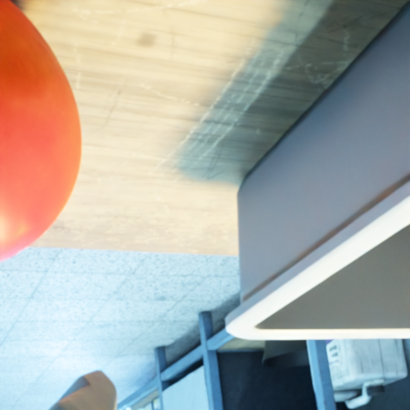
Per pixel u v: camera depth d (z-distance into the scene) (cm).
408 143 17.7
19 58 14.5
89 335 371.7
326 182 20.8
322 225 20.9
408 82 17.8
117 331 371.3
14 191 14.8
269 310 23.5
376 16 18.9
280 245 22.9
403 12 18.3
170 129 22.7
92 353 404.9
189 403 370.3
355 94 19.7
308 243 21.5
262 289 22.7
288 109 22.4
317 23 18.9
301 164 22.0
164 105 21.4
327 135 20.8
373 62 19.1
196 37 18.8
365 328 27.8
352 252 19.4
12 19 14.8
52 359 406.2
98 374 14.2
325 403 267.0
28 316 331.8
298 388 372.3
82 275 292.5
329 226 20.6
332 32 19.3
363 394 299.5
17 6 17.0
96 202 26.7
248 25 18.6
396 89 18.2
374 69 19.0
